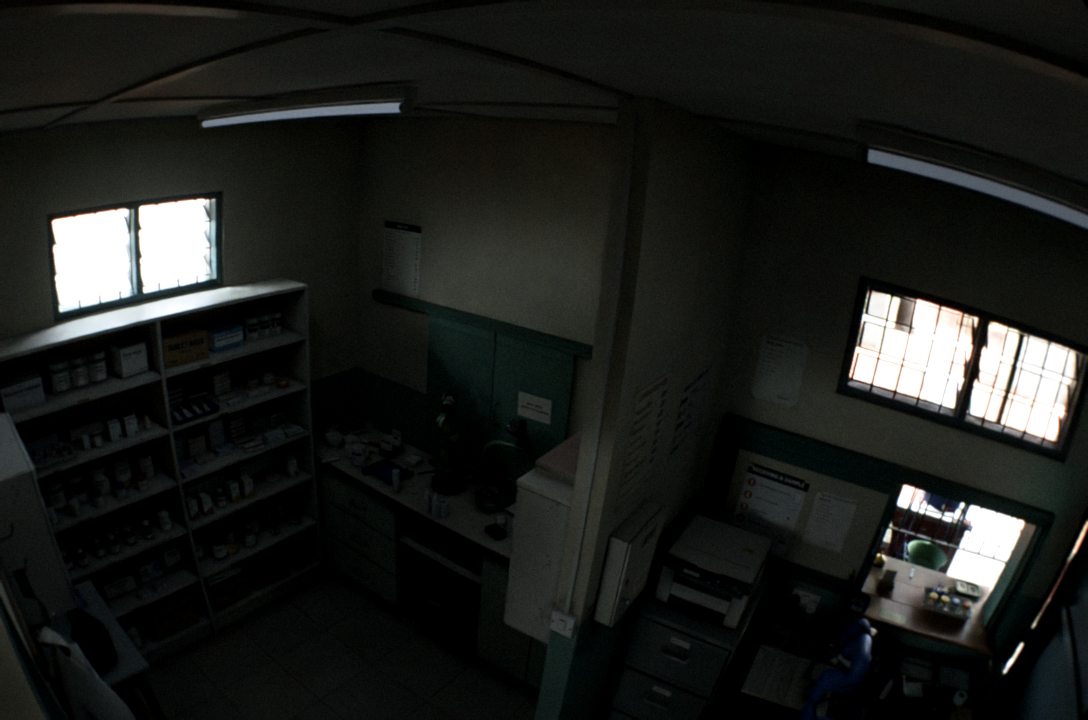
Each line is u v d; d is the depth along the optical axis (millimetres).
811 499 2387
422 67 1199
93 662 1731
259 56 978
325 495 3596
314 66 1162
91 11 440
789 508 2457
